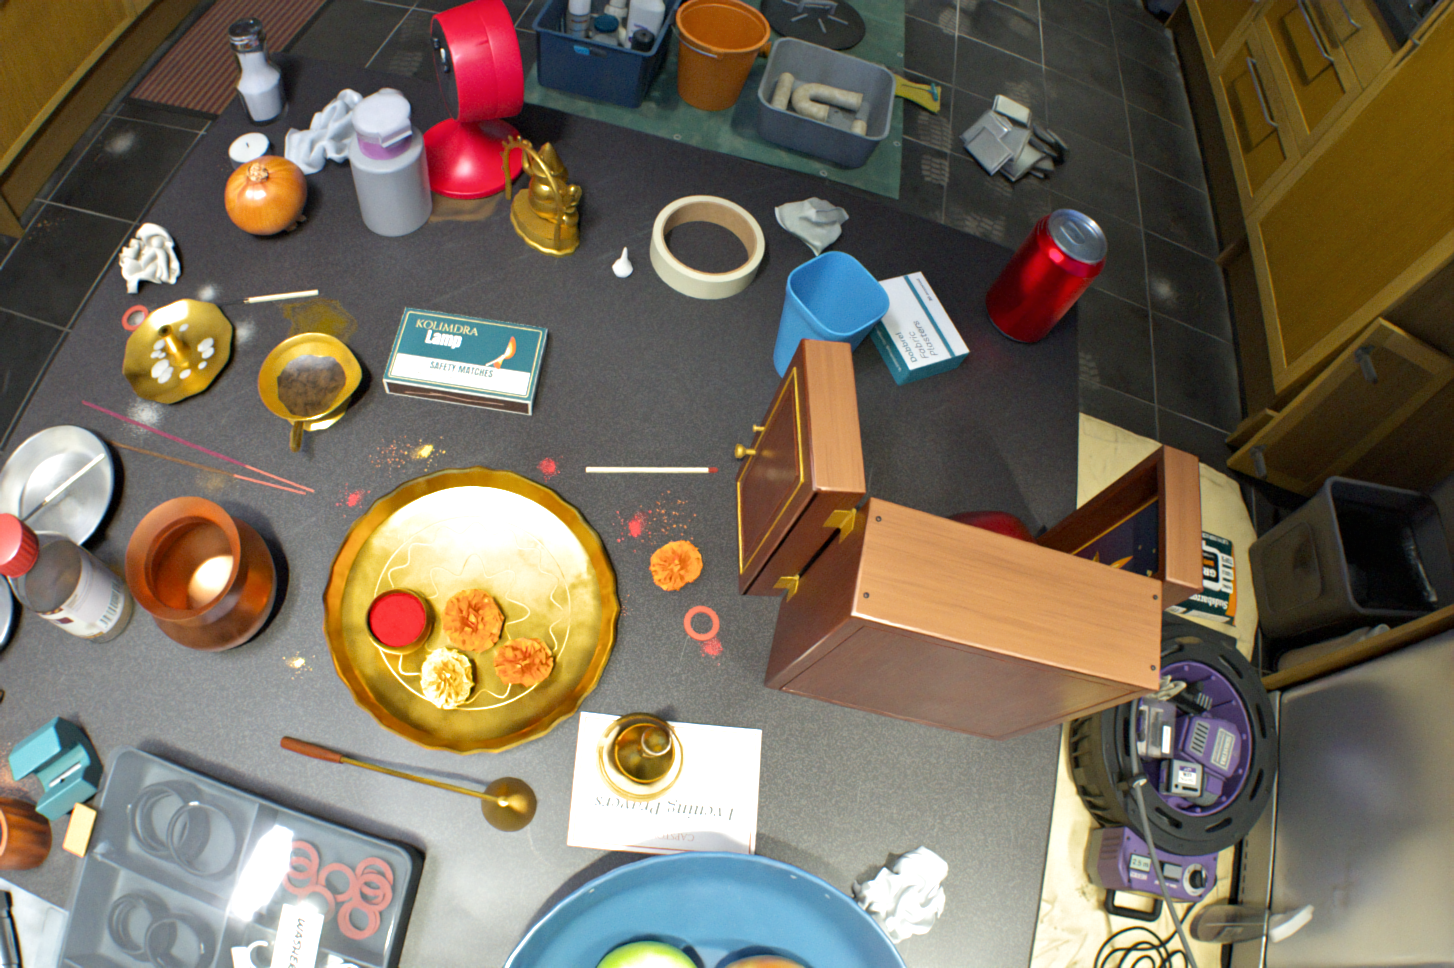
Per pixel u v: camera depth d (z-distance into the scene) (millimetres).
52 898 405
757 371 670
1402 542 1650
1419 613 1463
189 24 1927
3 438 1372
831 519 460
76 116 1659
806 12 2294
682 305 684
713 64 1910
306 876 446
